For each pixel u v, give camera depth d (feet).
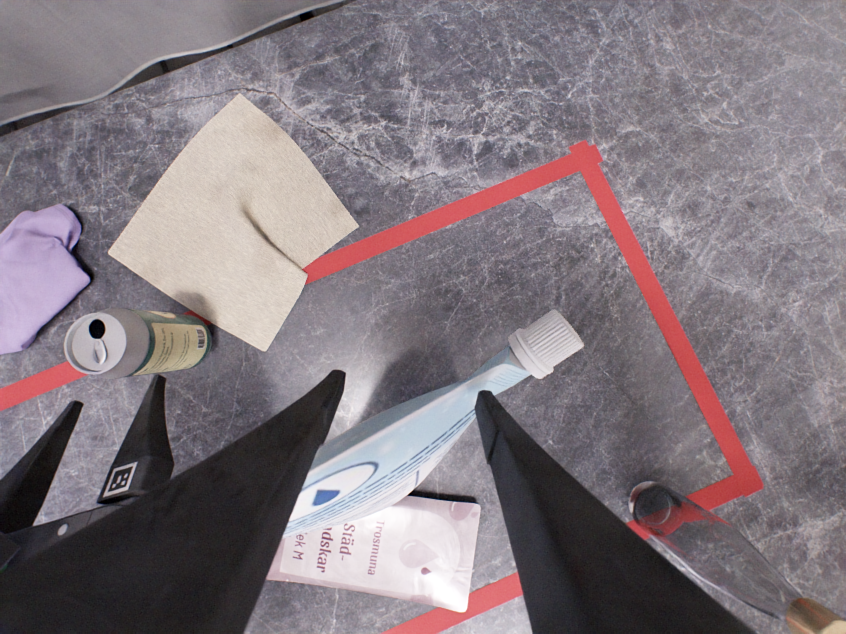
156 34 1.285
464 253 1.325
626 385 1.285
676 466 1.260
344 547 1.158
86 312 1.294
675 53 1.406
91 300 1.298
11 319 1.226
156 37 1.296
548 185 1.352
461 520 1.192
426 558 1.163
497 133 1.369
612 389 1.283
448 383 1.281
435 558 1.166
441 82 1.387
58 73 1.231
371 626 1.204
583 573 0.166
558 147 1.366
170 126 1.361
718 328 1.307
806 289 1.322
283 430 0.239
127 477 0.714
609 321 1.306
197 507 0.166
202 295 1.299
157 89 1.375
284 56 1.391
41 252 1.249
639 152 1.367
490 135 1.368
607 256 1.328
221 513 0.165
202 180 1.339
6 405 1.261
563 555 0.176
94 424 1.258
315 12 1.822
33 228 1.238
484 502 1.244
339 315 1.300
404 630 1.203
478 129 1.370
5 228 1.320
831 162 1.369
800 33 1.418
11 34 1.080
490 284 1.315
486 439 0.318
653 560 0.180
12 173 1.339
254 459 0.206
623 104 1.384
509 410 1.274
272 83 1.381
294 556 1.167
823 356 1.300
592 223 1.339
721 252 1.333
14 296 1.215
